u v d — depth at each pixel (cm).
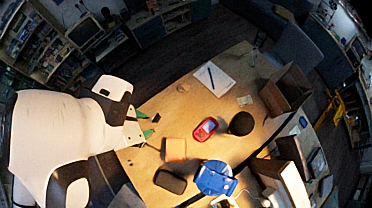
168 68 164.3
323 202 36.9
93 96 16.1
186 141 65.9
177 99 72.0
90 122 13.4
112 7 116.3
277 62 94.1
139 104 158.7
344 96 75.2
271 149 56.0
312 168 42.6
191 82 73.1
